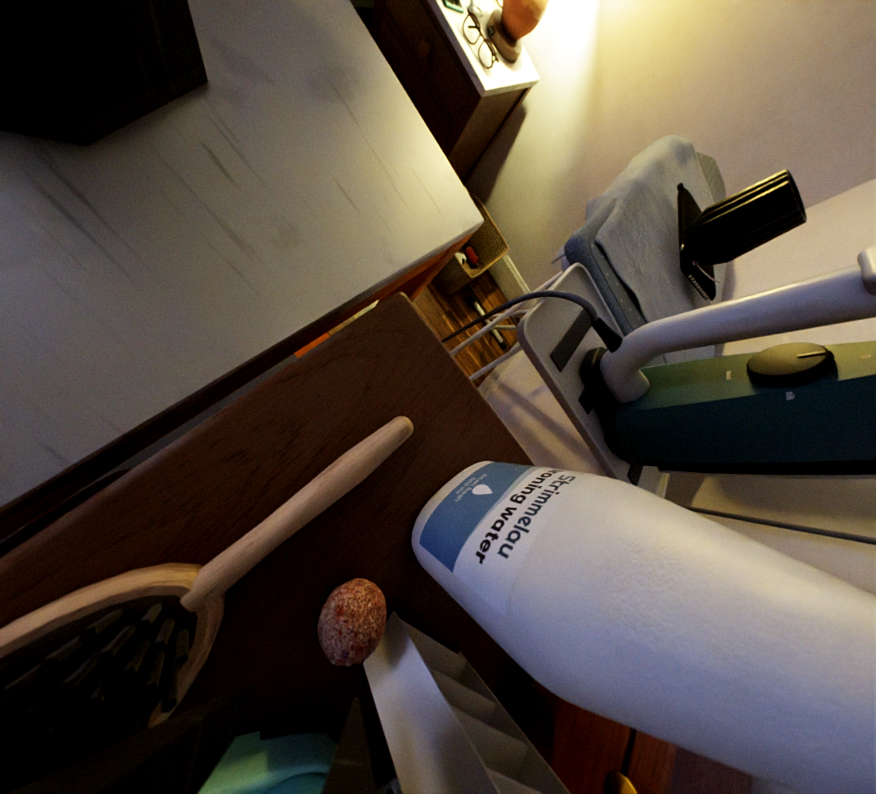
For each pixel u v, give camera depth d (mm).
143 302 131
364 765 57
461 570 110
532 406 857
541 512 107
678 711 58
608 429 277
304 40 195
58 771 50
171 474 112
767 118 687
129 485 106
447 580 120
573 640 72
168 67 143
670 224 464
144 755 55
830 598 55
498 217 1280
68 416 114
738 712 52
